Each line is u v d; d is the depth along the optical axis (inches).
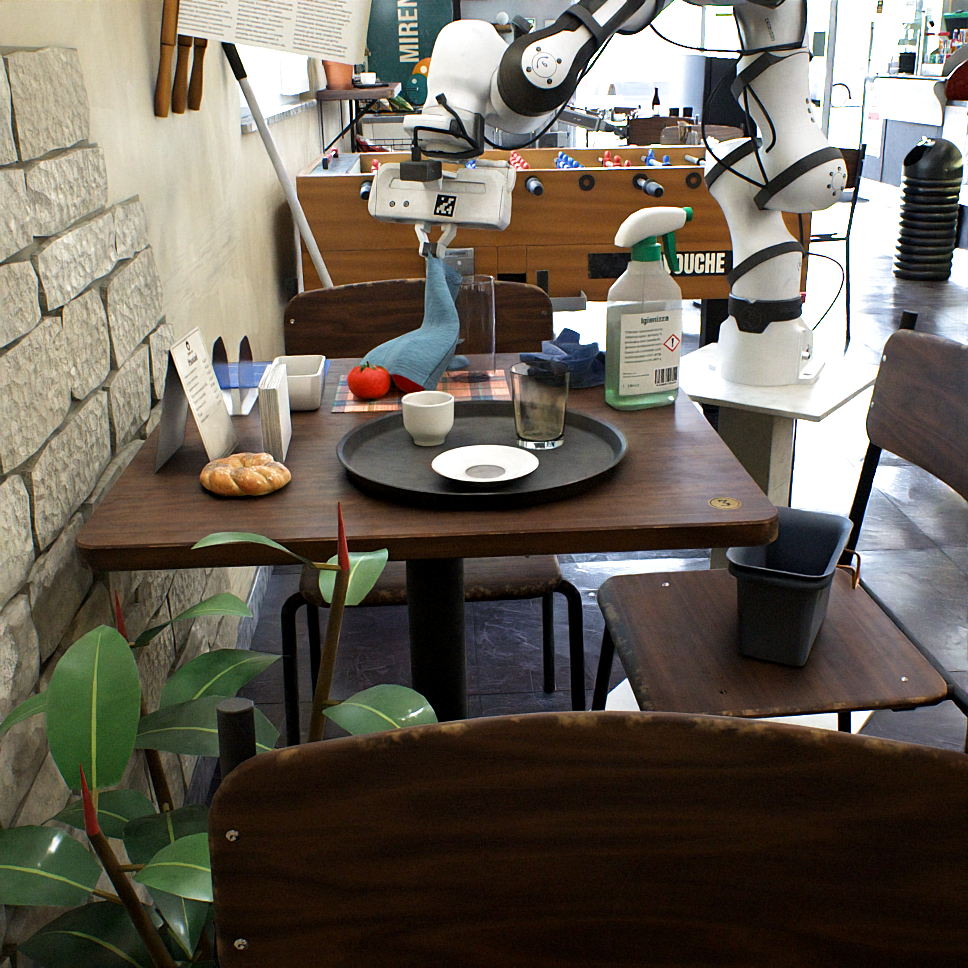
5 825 40.95
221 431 51.30
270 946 25.83
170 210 72.69
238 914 25.67
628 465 49.45
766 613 54.88
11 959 40.91
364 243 118.90
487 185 58.51
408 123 57.30
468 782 25.49
